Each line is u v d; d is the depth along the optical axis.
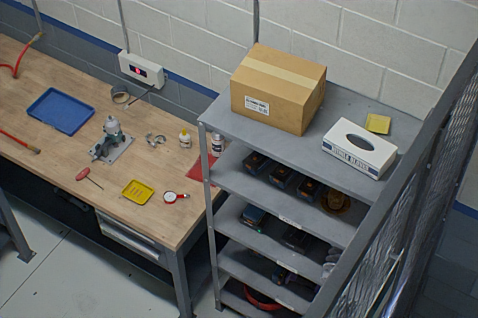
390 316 3.062
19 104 3.870
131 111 3.823
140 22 3.388
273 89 2.667
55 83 3.958
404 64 2.664
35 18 3.890
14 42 4.161
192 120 3.739
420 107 2.773
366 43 2.695
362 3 2.571
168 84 3.626
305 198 3.020
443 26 2.447
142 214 3.429
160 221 3.403
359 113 2.826
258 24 2.949
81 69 4.002
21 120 3.801
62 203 4.328
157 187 3.522
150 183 3.537
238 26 3.025
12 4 3.919
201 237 4.165
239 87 2.713
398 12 2.516
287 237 3.295
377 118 2.798
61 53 3.999
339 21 2.696
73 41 3.840
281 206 3.018
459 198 3.018
